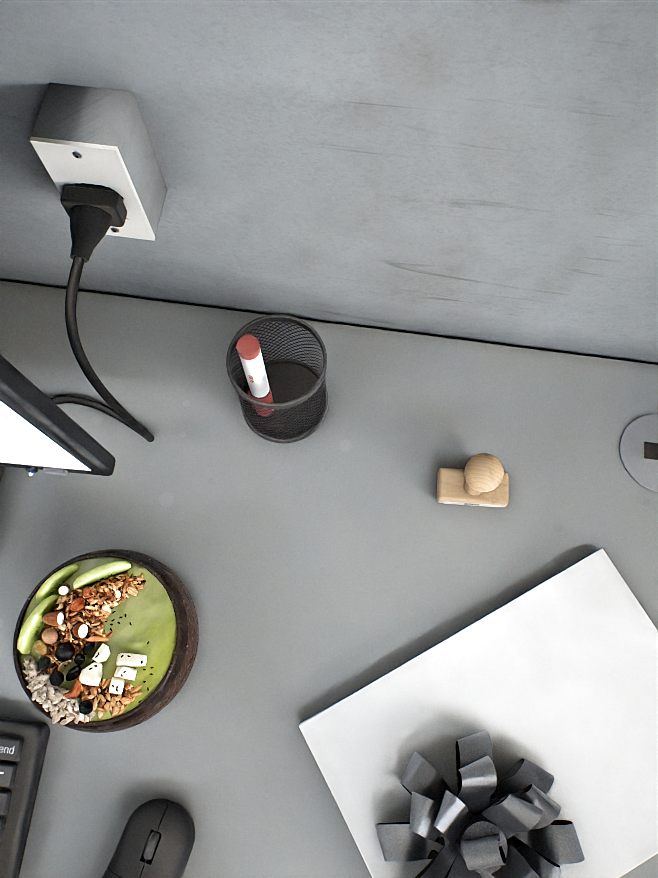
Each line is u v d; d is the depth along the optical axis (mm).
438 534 619
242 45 391
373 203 506
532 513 624
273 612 599
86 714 500
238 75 412
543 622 584
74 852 544
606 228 495
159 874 508
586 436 646
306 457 641
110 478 636
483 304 617
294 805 553
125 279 669
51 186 543
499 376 665
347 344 676
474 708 563
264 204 526
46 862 542
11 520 625
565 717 561
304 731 559
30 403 380
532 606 588
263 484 634
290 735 569
